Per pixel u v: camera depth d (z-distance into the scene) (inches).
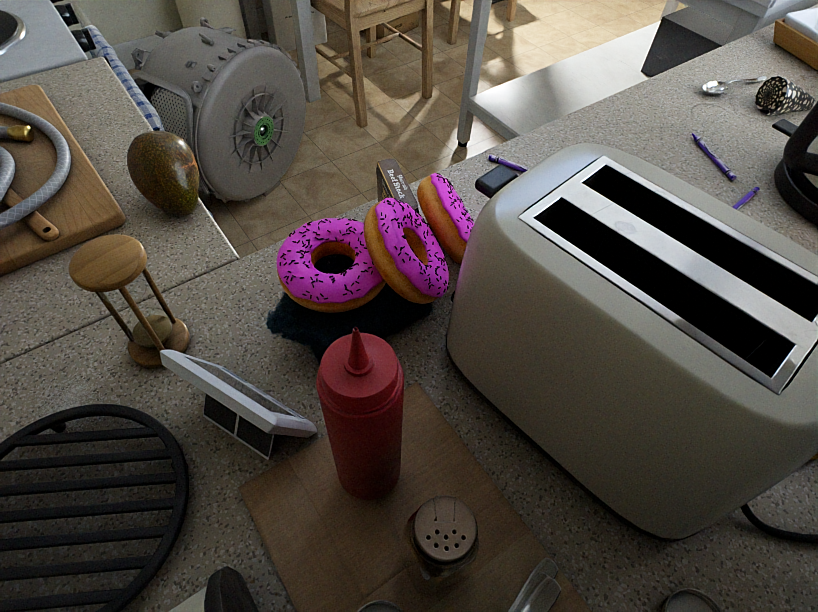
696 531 15.26
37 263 22.22
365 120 88.00
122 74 40.08
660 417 12.42
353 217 24.54
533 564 15.69
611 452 14.58
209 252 22.92
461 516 12.59
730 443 11.48
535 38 109.32
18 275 21.80
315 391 19.05
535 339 14.41
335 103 92.59
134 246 16.42
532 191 14.76
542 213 14.38
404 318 20.45
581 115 30.21
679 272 13.11
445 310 21.46
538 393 15.72
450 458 17.56
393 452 14.40
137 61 63.43
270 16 97.96
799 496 17.35
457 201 22.57
